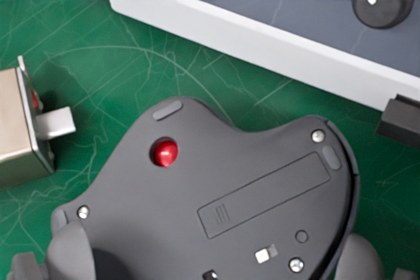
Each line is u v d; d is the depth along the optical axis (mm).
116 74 326
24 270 213
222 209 240
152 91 321
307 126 242
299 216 230
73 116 317
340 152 234
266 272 227
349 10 266
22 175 295
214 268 233
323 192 231
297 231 229
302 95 314
